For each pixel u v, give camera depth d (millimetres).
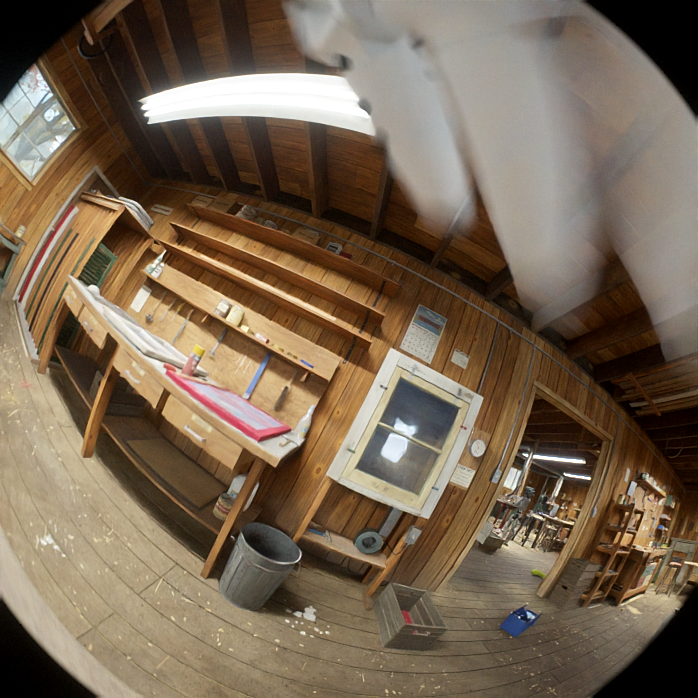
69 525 431
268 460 901
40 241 1237
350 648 661
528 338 2061
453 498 1714
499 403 1907
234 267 2143
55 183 1080
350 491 1726
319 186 1964
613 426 1840
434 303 2104
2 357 586
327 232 2226
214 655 355
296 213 2307
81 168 1339
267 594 777
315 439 1816
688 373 710
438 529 1647
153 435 1438
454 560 1562
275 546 1038
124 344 989
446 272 2213
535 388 1928
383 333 2024
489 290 2099
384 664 561
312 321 1987
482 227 1690
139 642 213
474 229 1756
